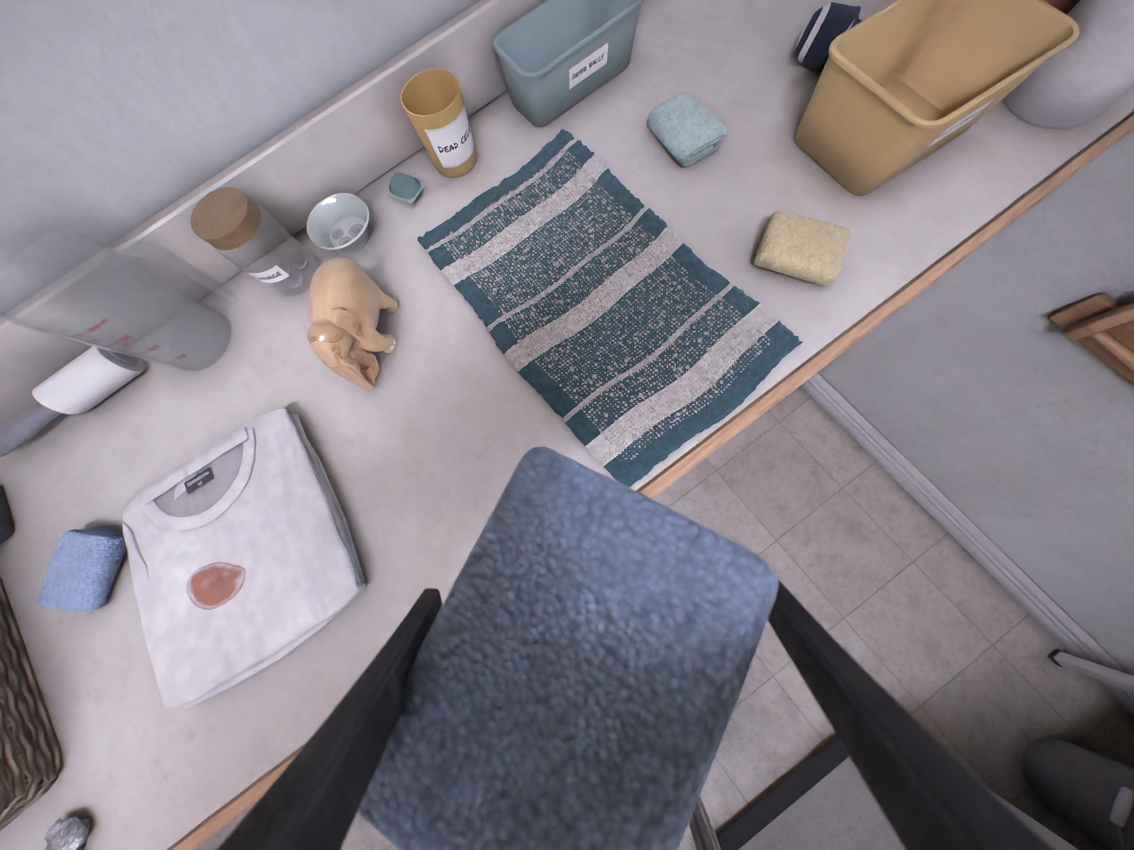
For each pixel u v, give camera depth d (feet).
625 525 0.267
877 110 1.246
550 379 1.426
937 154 1.488
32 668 1.401
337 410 1.512
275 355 1.603
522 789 0.231
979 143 1.480
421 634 0.292
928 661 3.566
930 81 1.514
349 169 1.653
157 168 1.330
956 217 1.421
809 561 3.865
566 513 0.275
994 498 3.182
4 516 1.536
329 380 1.547
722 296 1.430
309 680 1.289
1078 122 1.433
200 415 1.574
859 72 1.226
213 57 1.205
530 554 0.270
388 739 0.239
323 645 1.310
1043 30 1.233
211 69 1.223
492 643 0.256
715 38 1.742
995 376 2.600
